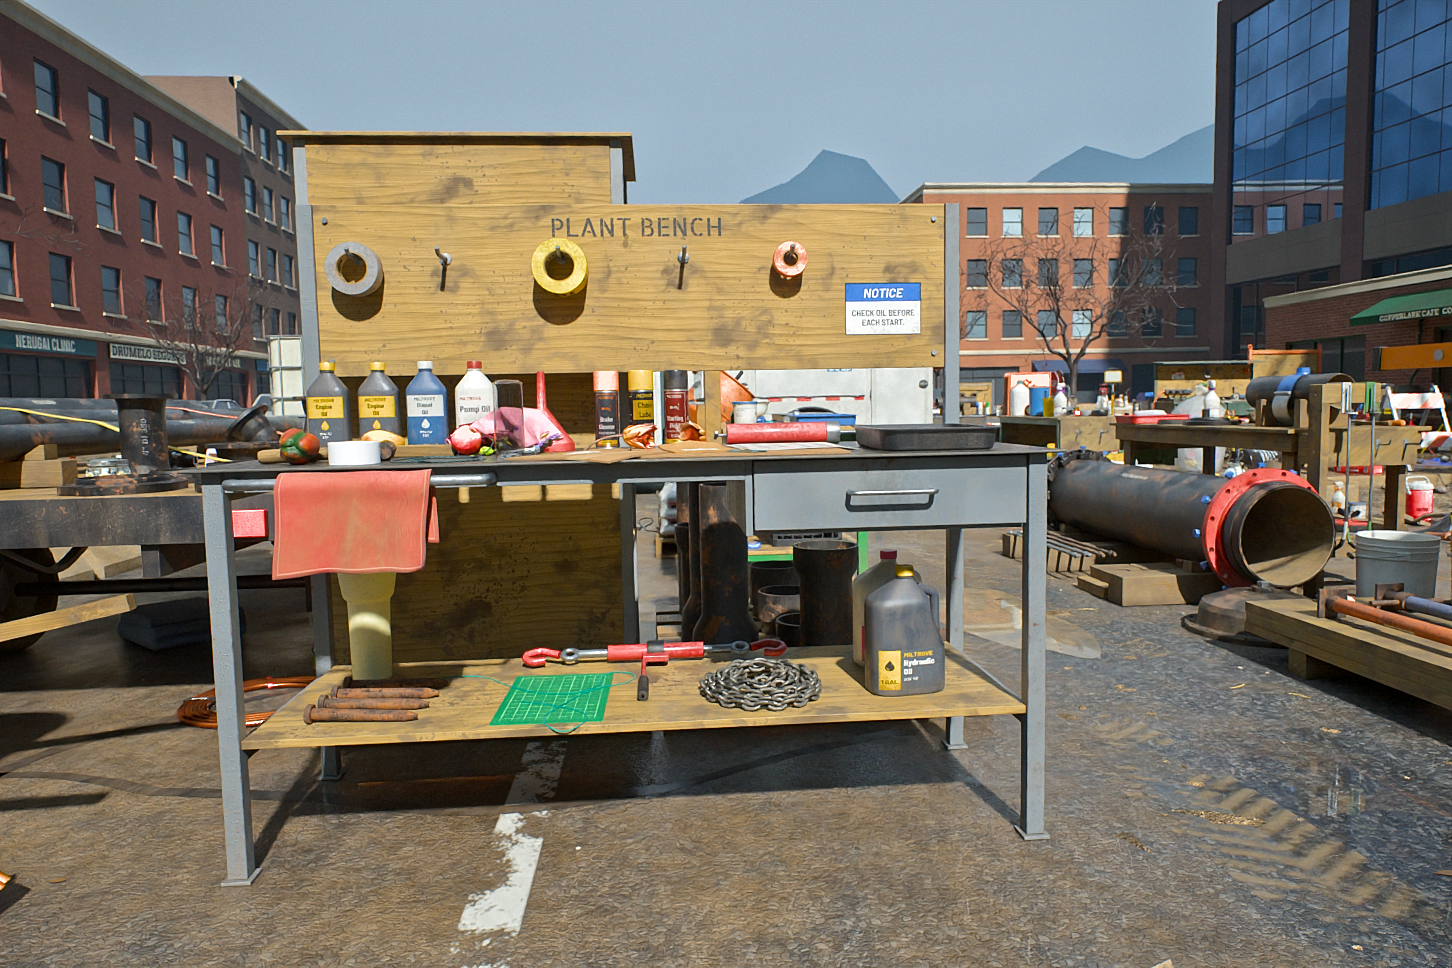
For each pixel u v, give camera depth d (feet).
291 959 5.490
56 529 8.746
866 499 6.542
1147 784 7.728
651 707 6.889
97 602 7.811
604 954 5.480
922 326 8.442
